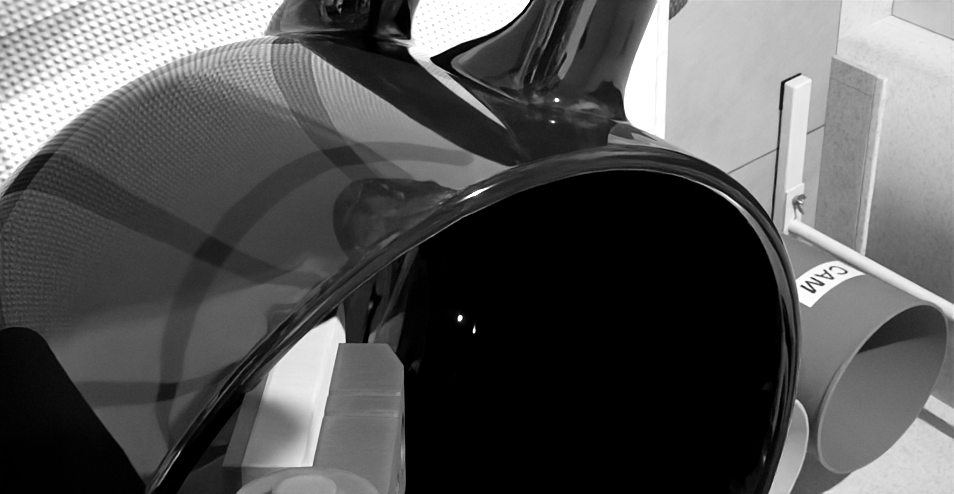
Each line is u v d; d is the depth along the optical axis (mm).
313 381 138
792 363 201
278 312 138
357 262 139
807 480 1852
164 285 146
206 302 142
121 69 204
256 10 214
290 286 139
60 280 155
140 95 175
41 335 153
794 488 1841
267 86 168
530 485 233
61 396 147
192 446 135
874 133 1858
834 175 1943
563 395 231
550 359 232
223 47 184
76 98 202
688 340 211
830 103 1898
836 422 1796
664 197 185
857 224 1946
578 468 229
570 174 153
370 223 143
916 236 1882
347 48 180
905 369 1786
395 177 148
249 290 141
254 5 213
